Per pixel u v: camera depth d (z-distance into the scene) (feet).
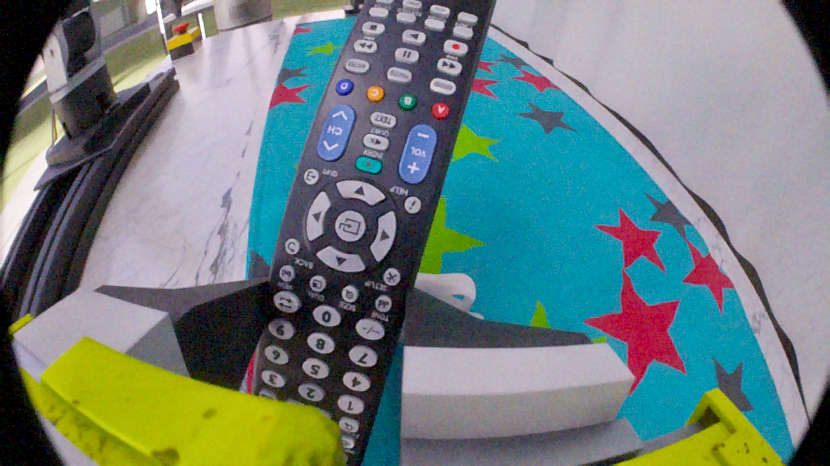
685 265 0.697
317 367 0.323
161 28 6.736
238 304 0.258
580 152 0.980
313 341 0.322
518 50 1.663
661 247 0.719
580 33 1.290
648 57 0.978
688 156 0.914
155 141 0.943
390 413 0.470
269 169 0.829
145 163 0.854
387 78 0.329
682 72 0.849
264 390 0.323
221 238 0.672
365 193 0.319
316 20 1.997
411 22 0.318
